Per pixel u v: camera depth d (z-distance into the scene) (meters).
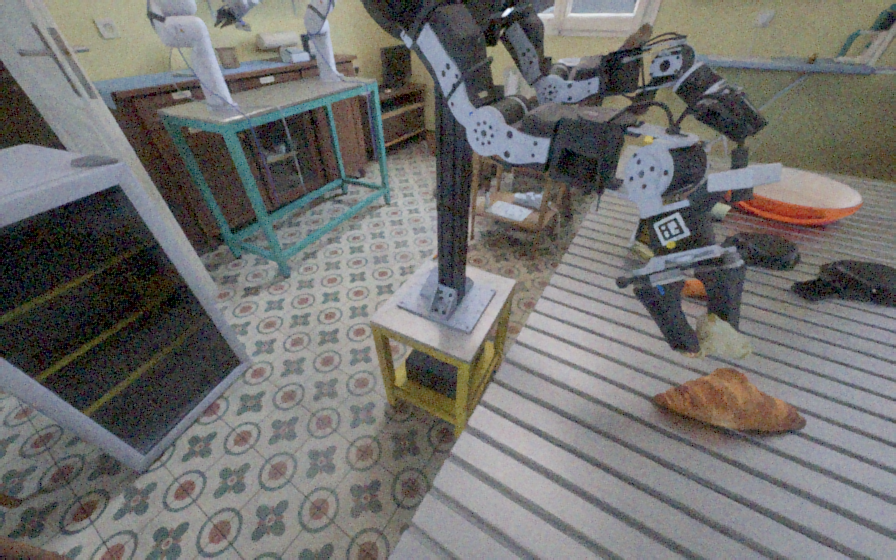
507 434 0.397
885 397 0.431
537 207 1.992
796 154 2.155
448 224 0.792
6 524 0.984
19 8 1.002
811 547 0.311
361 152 2.731
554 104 0.416
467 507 0.341
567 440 0.391
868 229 0.731
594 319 0.538
